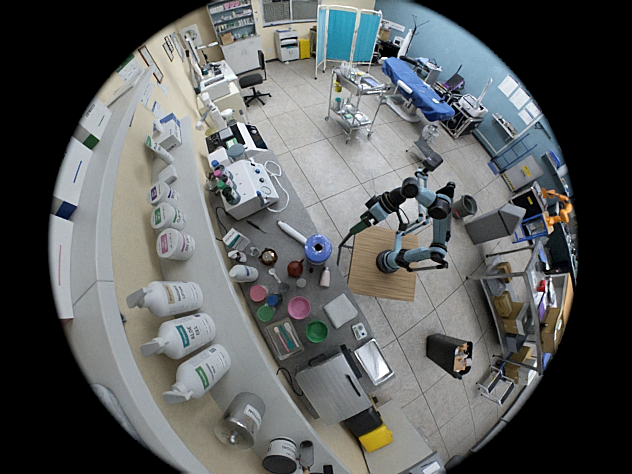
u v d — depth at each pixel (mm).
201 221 418
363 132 2292
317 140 2210
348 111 2050
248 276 729
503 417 1028
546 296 824
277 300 718
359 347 791
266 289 821
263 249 908
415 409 1343
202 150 1221
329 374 640
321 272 886
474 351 1511
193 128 1148
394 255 809
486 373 1403
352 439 937
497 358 1373
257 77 2008
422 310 1665
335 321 798
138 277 292
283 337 795
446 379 1433
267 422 293
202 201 437
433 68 2018
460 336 1575
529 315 1149
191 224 416
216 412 278
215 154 819
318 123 2312
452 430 1177
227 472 151
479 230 1713
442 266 499
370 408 947
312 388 620
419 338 1584
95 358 68
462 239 1897
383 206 416
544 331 685
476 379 1394
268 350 779
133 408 61
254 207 893
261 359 339
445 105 1814
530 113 1059
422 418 1296
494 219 1440
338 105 1981
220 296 372
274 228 940
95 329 76
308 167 2079
